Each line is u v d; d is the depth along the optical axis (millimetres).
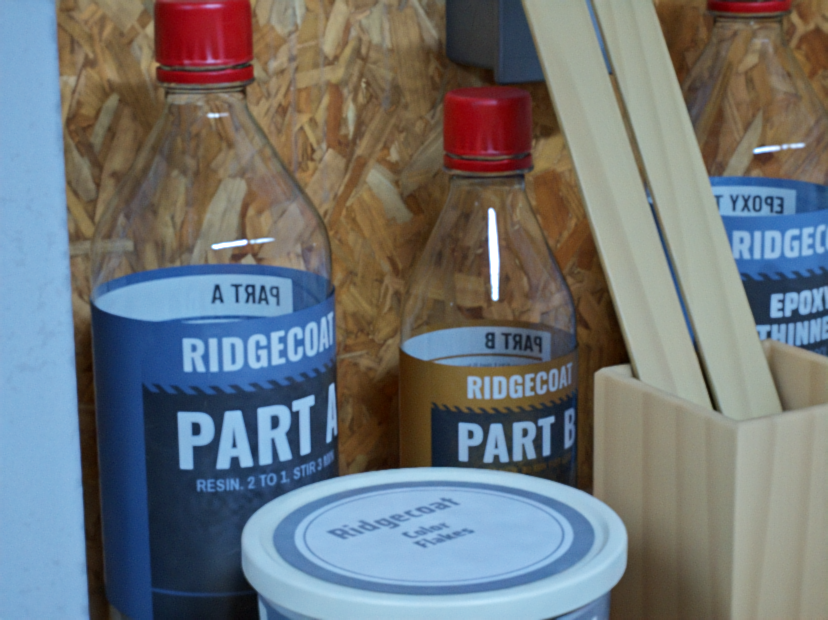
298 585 583
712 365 722
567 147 727
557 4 743
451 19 848
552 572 593
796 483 663
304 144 831
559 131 892
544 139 889
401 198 859
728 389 721
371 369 869
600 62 743
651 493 690
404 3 840
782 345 736
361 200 850
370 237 856
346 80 834
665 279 725
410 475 675
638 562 703
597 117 734
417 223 866
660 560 691
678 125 749
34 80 543
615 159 732
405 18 842
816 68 957
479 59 833
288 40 818
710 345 724
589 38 744
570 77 735
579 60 739
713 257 737
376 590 581
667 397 677
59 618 580
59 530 574
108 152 789
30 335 558
